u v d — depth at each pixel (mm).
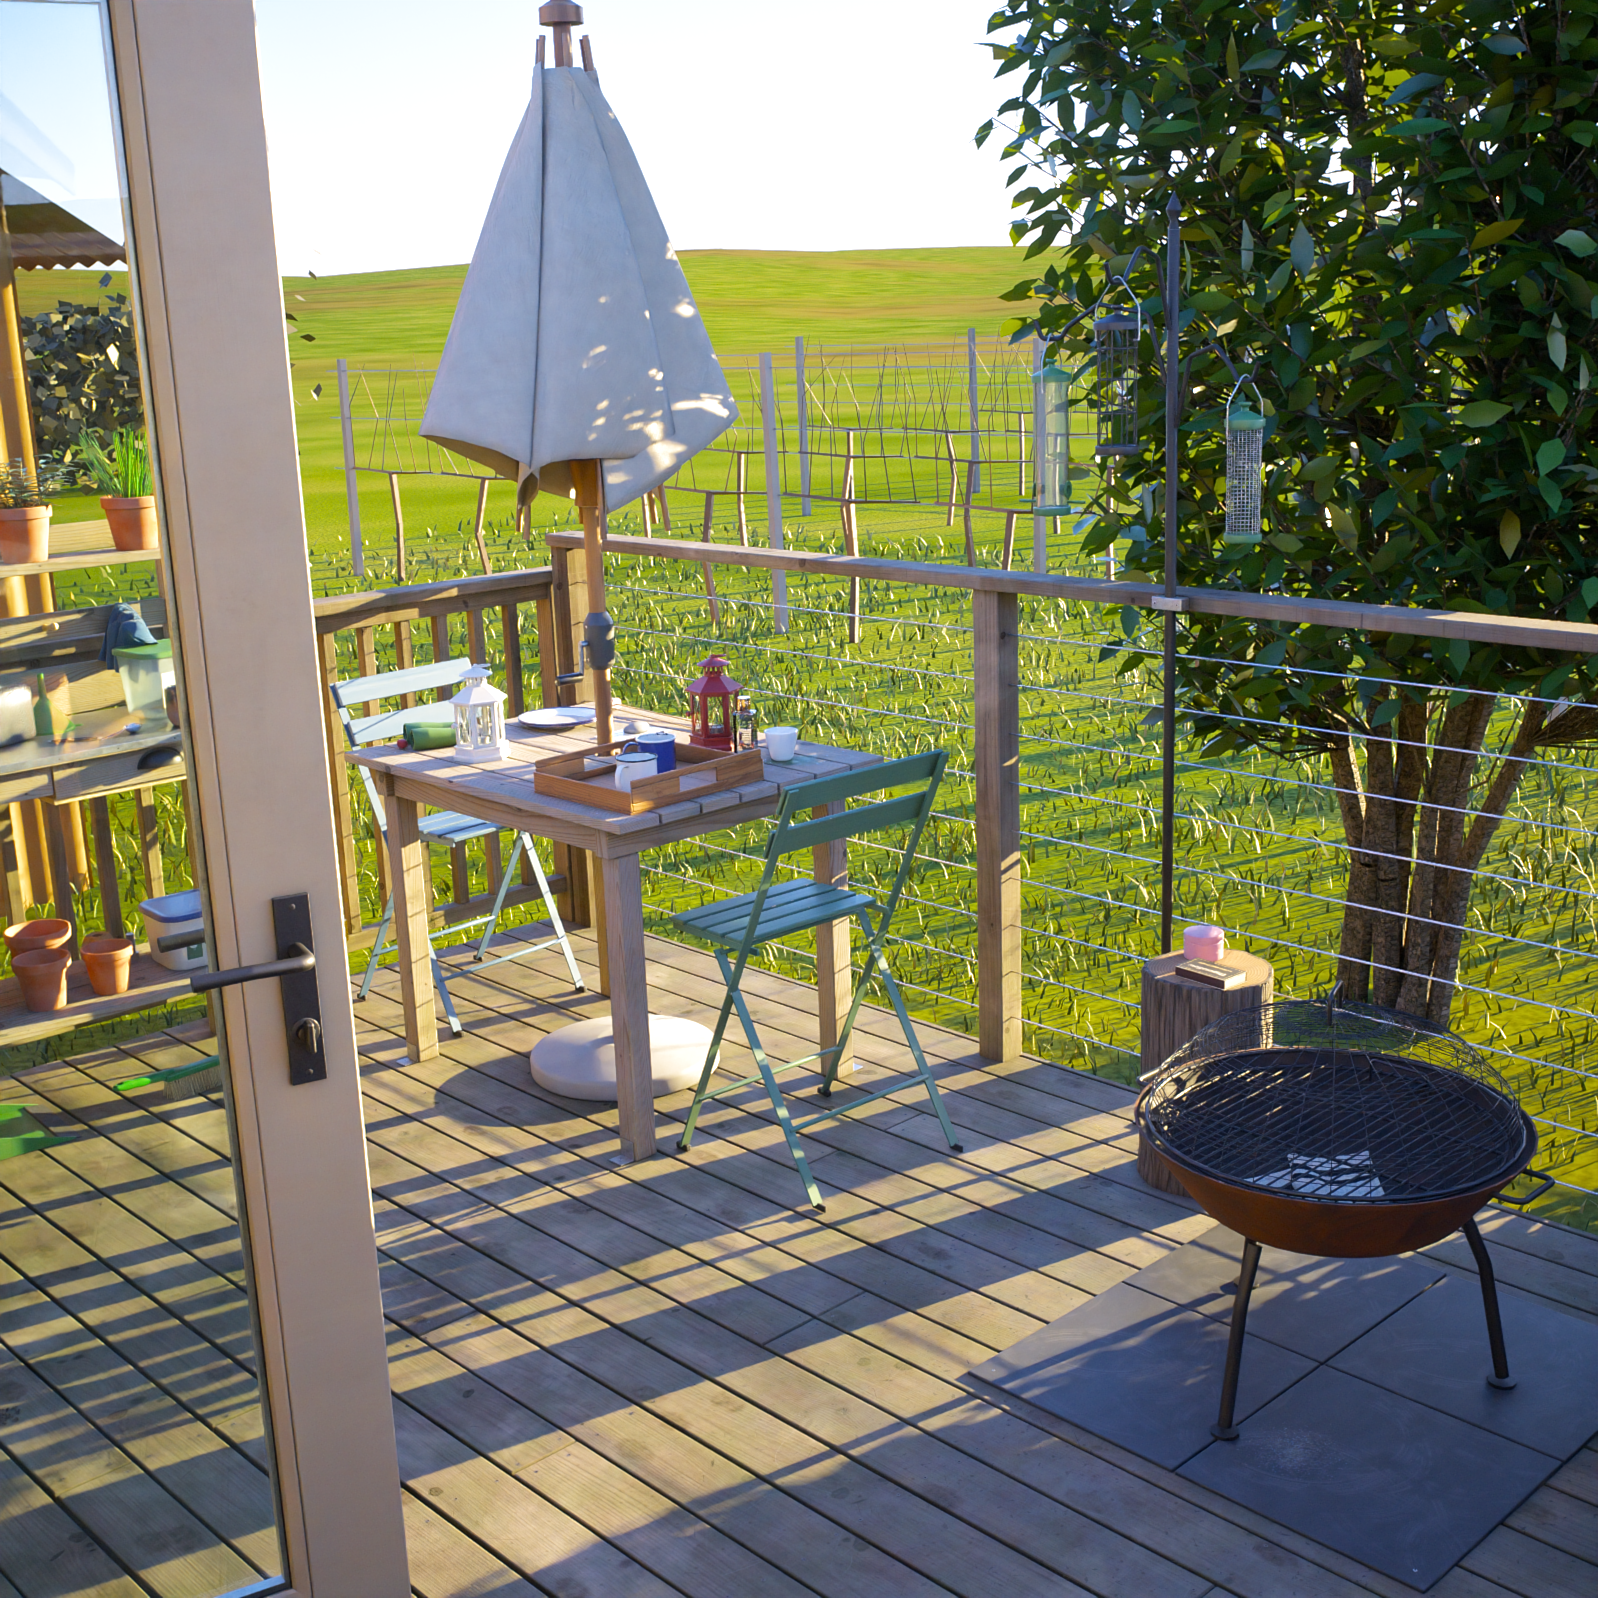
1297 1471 2788
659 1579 2612
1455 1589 2529
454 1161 3941
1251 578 4153
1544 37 3619
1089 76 4281
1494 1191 2728
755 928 3653
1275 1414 2932
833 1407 3008
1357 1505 2704
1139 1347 3135
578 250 3811
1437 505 3962
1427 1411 2924
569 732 4472
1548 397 3728
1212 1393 2995
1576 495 3911
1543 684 3818
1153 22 4557
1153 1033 3649
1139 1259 3437
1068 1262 3436
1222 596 3690
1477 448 3825
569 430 3806
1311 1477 2772
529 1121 4127
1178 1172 2857
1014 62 4380
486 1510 2777
